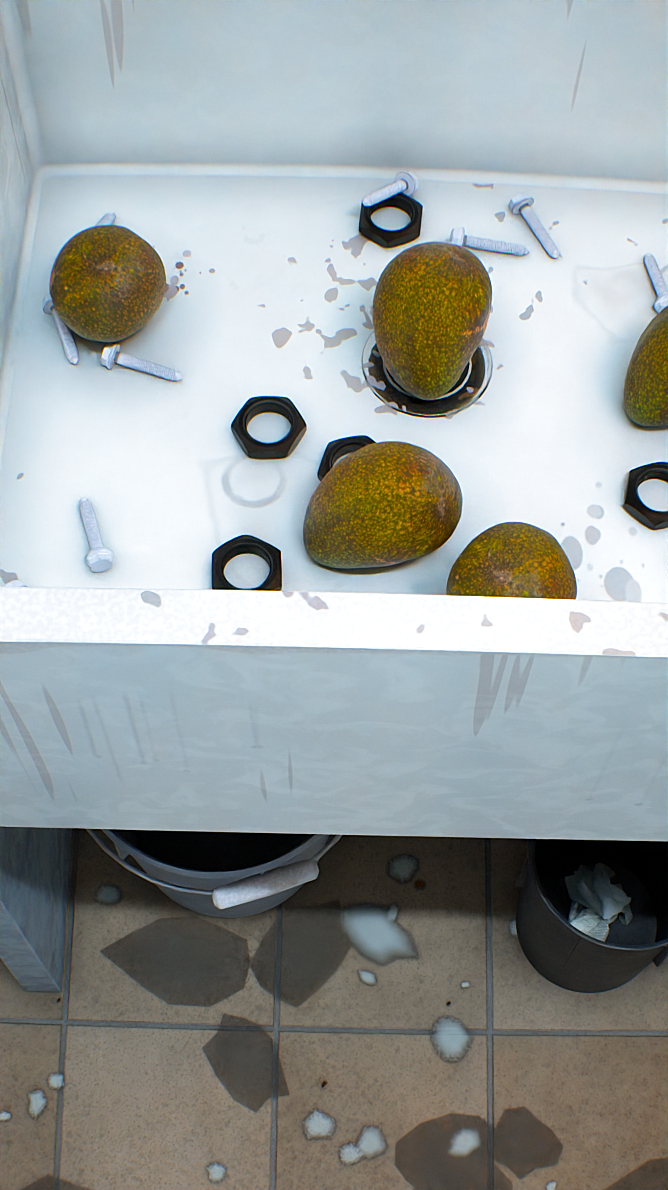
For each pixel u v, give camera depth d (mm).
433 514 936
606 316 1063
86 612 705
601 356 1052
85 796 899
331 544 953
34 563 982
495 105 1030
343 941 1583
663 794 889
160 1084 1528
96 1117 1515
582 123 1045
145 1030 1545
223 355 1037
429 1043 1555
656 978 1587
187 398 1025
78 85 1006
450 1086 1542
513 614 714
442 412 1029
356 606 712
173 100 1024
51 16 945
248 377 1033
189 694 757
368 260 1068
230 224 1073
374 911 1595
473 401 1033
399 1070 1545
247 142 1065
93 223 1069
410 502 926
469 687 748
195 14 950
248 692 755
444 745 819
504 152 1074
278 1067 1540
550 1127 1534
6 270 1014
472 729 798
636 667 724
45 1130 1508
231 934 1580
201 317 1047
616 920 1600
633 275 1076
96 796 898
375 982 1572
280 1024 1553
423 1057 1550
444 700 763
